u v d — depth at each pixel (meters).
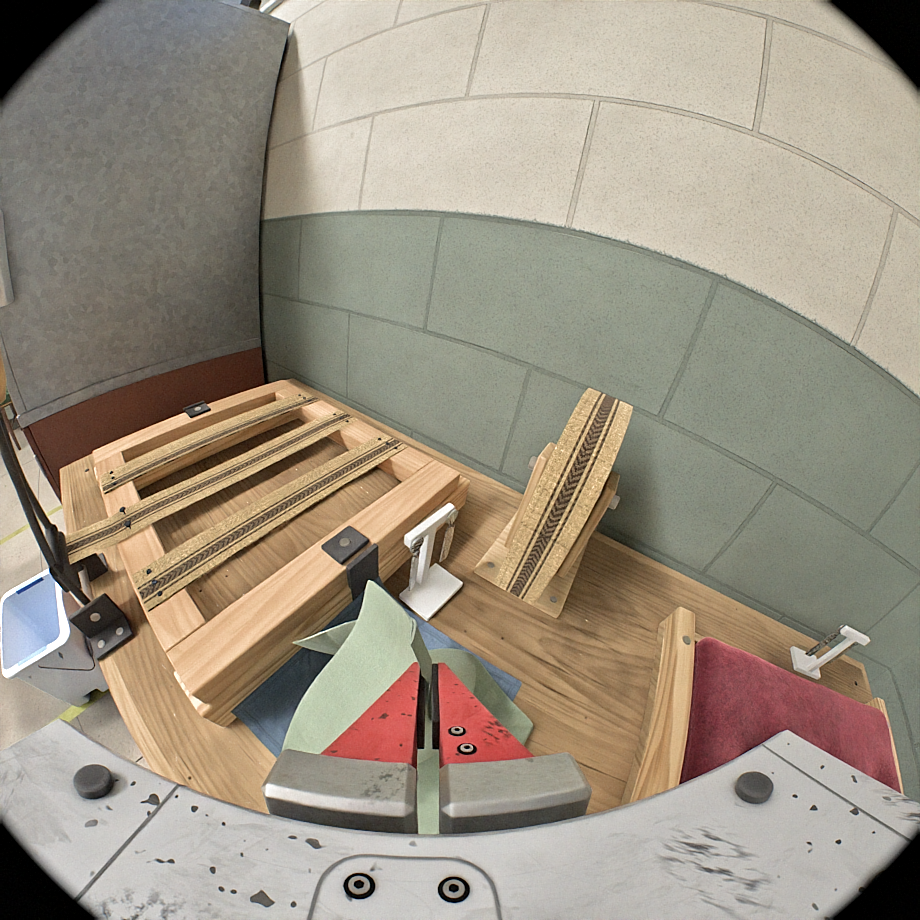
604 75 0.217
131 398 0.533
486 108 0.308
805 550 0.324
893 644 0.232
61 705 0.386
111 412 0.496
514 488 0.574
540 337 0.438
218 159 0.432
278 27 0.283
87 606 0.175
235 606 0.215
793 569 0.343
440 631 0.319
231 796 0.137
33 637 0.397
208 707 0.161
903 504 0.207
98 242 0.318
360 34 0.290
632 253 0.325
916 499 0.191
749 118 0.163
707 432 0.364
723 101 0.168
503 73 0.267
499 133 0.322
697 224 0.267
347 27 0.285
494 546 0.419
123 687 0.164
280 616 0.221
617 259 0.338
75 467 0.344
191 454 0.429
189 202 0.441
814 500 0.299
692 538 0.429
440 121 0.345
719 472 0.373
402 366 0.592
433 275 0.479
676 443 0.394
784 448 0.308
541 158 0.317
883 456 0.218
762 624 0.361
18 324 0.235
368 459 0.417
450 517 0.321
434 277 0.480
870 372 0.204
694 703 0.223
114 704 0.502
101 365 0.438
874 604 0.258
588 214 0.328
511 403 0.508
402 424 0.655
